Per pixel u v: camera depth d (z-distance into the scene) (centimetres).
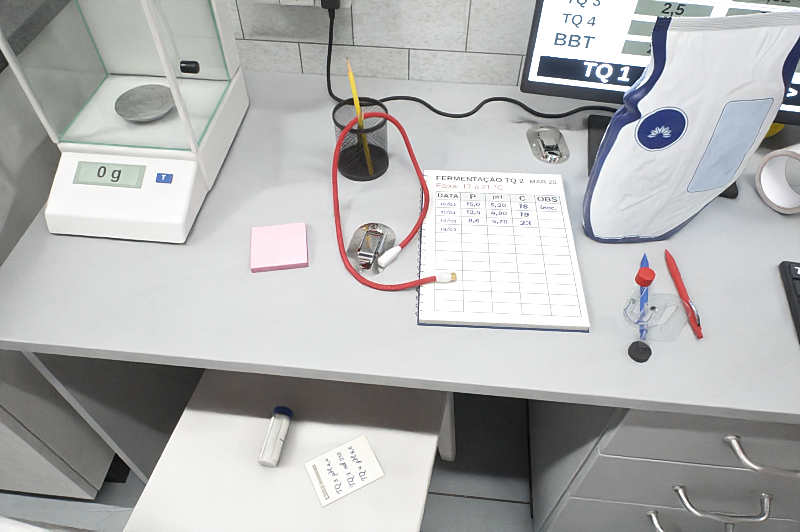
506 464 136.9
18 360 95.4
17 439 98.3
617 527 107.0
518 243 80.3
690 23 59.2
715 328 72.8
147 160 82.5
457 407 146.2
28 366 97.9
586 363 69.5
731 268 79.0
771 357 70.1
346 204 86.8
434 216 83.6
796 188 89.2
